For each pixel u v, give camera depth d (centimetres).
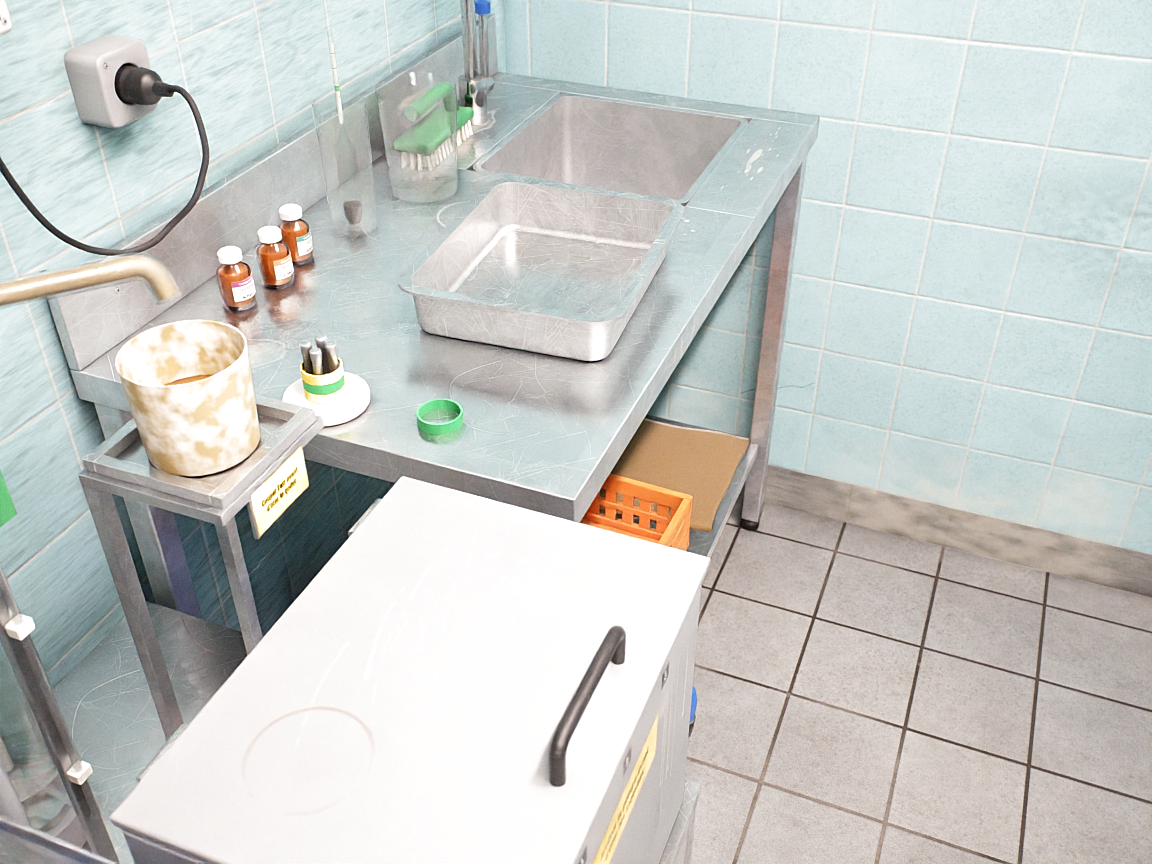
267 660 87.5
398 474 112.4
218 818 76.2
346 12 157.8
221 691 85.0
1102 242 185.3
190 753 80.5
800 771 186.0
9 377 116.6
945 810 180.1
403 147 164.9
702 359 227.8
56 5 111.9
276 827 75.6
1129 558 215.8
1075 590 220.1
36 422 121.3
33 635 128.1
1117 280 187.8
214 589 159.0
